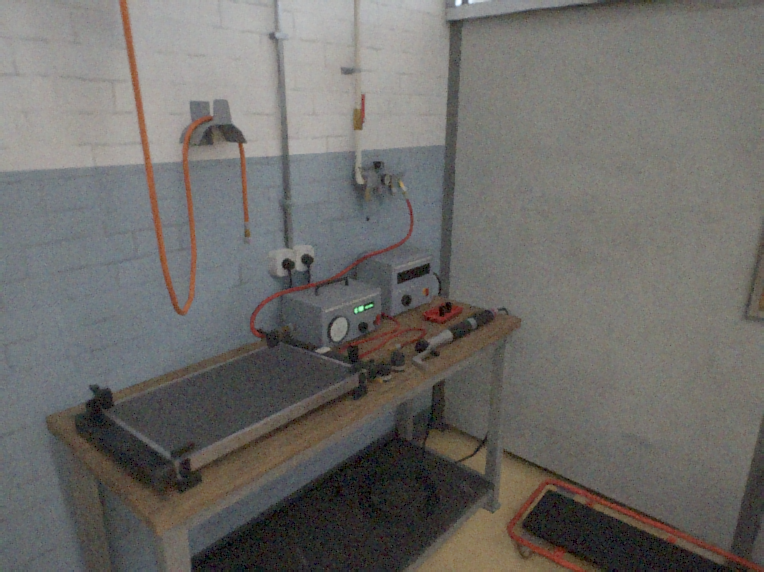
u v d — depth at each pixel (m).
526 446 2.522
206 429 1.227
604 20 1.900
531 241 2.268
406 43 2.115
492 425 2.191
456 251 2.530
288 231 1.844
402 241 2.124
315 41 1.792
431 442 2.767
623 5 1.852
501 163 2.277
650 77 1.846
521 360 2.432
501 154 2.267
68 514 1.512
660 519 2.180
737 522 1.992
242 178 1.627
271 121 1.729
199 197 1.598
